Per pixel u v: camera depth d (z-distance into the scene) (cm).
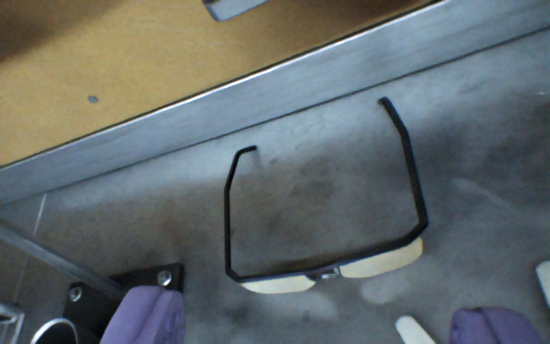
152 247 49.3
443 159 37.8
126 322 9.5
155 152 55.2
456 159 37.3
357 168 41.3
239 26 40.7
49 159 57.9
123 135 53.1
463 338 9.2
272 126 48.8
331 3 38.4
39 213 62.7
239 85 45.7
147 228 51.0
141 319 9.5
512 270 31.8
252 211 44.9
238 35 41.5
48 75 47.0
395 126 41.5
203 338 41.0
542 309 30.0
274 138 47.9
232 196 47.1
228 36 41.6
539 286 30.7
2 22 42.3
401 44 40.7
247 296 40.8
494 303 31.4
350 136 43.3
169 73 45.6
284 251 41.1
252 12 39.5
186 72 45.3
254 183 46.4
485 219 34.1
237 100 47.3
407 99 42.2
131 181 56.2
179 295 10.8
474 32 39.4
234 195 47.0
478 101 38.7
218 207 47.3
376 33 40.0
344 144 43.2
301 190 43.2
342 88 45.1
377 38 40.4
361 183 40.4
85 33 42.5
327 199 41.4
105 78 46.7
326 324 36.2
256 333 38.7
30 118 52.5
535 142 35.0
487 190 35.0
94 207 57.3
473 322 9.1
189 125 50.9
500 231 33.3
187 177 51.6
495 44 40.3
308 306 37.6
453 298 32.7
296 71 43.8
